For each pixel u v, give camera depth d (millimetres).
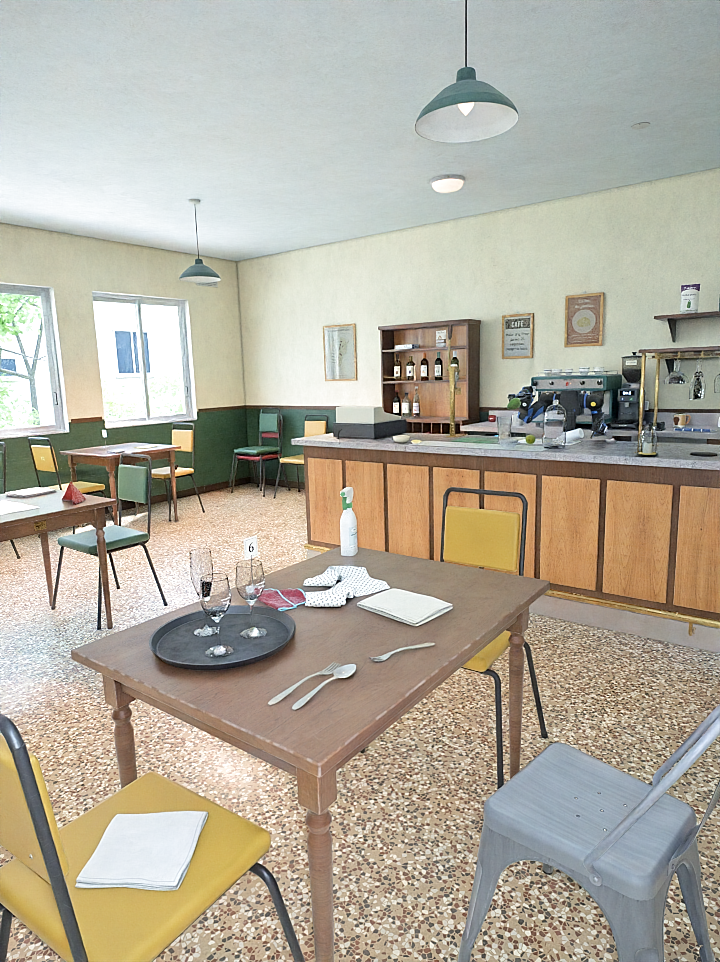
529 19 2575
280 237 6496
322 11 2472
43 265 5880
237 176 4475
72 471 5921
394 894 1681
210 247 6886
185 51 2743
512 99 3336
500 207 5562
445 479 3786
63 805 2076
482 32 2663
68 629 3551
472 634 1534
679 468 3007
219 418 7742
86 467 6389
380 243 6472
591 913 1604
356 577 1923
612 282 5187
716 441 4402
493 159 4282
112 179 4456
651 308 5042
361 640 1519
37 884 1166
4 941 1275
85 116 3383
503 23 2599
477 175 4624
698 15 2584
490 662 2045
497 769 2020
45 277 5904
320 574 2029
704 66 3031
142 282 6732
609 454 3145
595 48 2827
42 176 4344
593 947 1510
